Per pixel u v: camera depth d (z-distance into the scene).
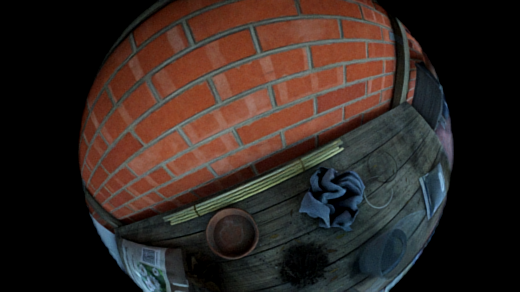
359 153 0.400
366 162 0.378
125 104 0.220
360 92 0.430
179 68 0.235
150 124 0.282
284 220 0.345
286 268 0.271
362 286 0.177
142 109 0.251
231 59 0.263
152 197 0.431
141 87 0.220
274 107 0.379
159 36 0.167
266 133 0.422
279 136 0.446
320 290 0.212
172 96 0.270
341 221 0.284
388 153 0.370
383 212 0.282
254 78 0.308
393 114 0.448
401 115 0.436
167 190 0.435
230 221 0.363
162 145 0.330
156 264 0.252
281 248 0.304
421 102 0.444
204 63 0.249
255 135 0.414
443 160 0.247
